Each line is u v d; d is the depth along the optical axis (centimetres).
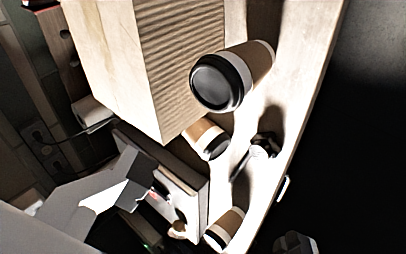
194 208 56.1
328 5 21.1
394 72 85.3
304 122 32.2
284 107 31.8
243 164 43.8
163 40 24.3
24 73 68.7
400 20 75.6
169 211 72.4
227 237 50.5
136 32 21.7
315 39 23.9
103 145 103.9
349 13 86.0
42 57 71.1
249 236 61.3
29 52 67.2
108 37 26.1
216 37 30.9
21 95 67.8
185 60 28.2
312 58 25.3
